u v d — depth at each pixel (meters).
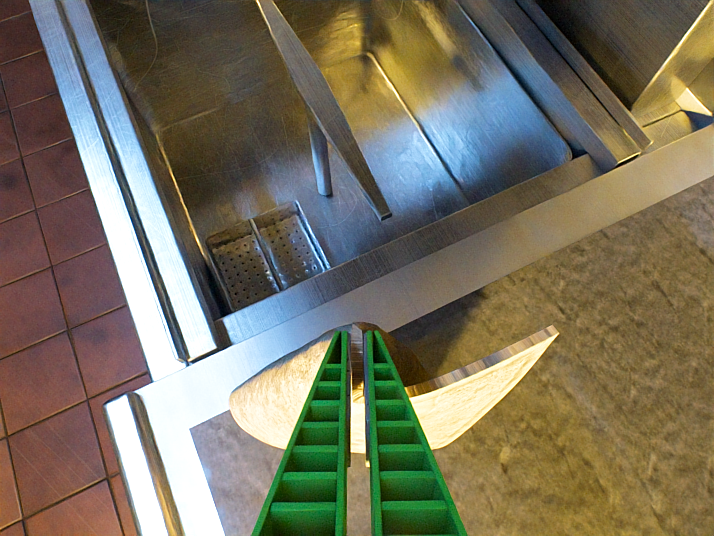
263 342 0.469
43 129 1.599
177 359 0.446
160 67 0.904
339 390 0.148
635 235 0.506
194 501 0.418
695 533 0.405
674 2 0.467
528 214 0.518
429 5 0.785
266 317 0.509
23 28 1.764
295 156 1.001
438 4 0.759
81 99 0.616
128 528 1.167
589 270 0.492
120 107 0.574
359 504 0.415
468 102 0.799
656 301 0.479
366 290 0.487
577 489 0.418
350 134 0.663
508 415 0.441
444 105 0.882
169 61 0.902
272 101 1.053
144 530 0.398
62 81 0.627
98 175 0.574
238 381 0.455
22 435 1.247
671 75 0.532
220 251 0.920
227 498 0.417
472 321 0.473
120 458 0.418
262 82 1.046
